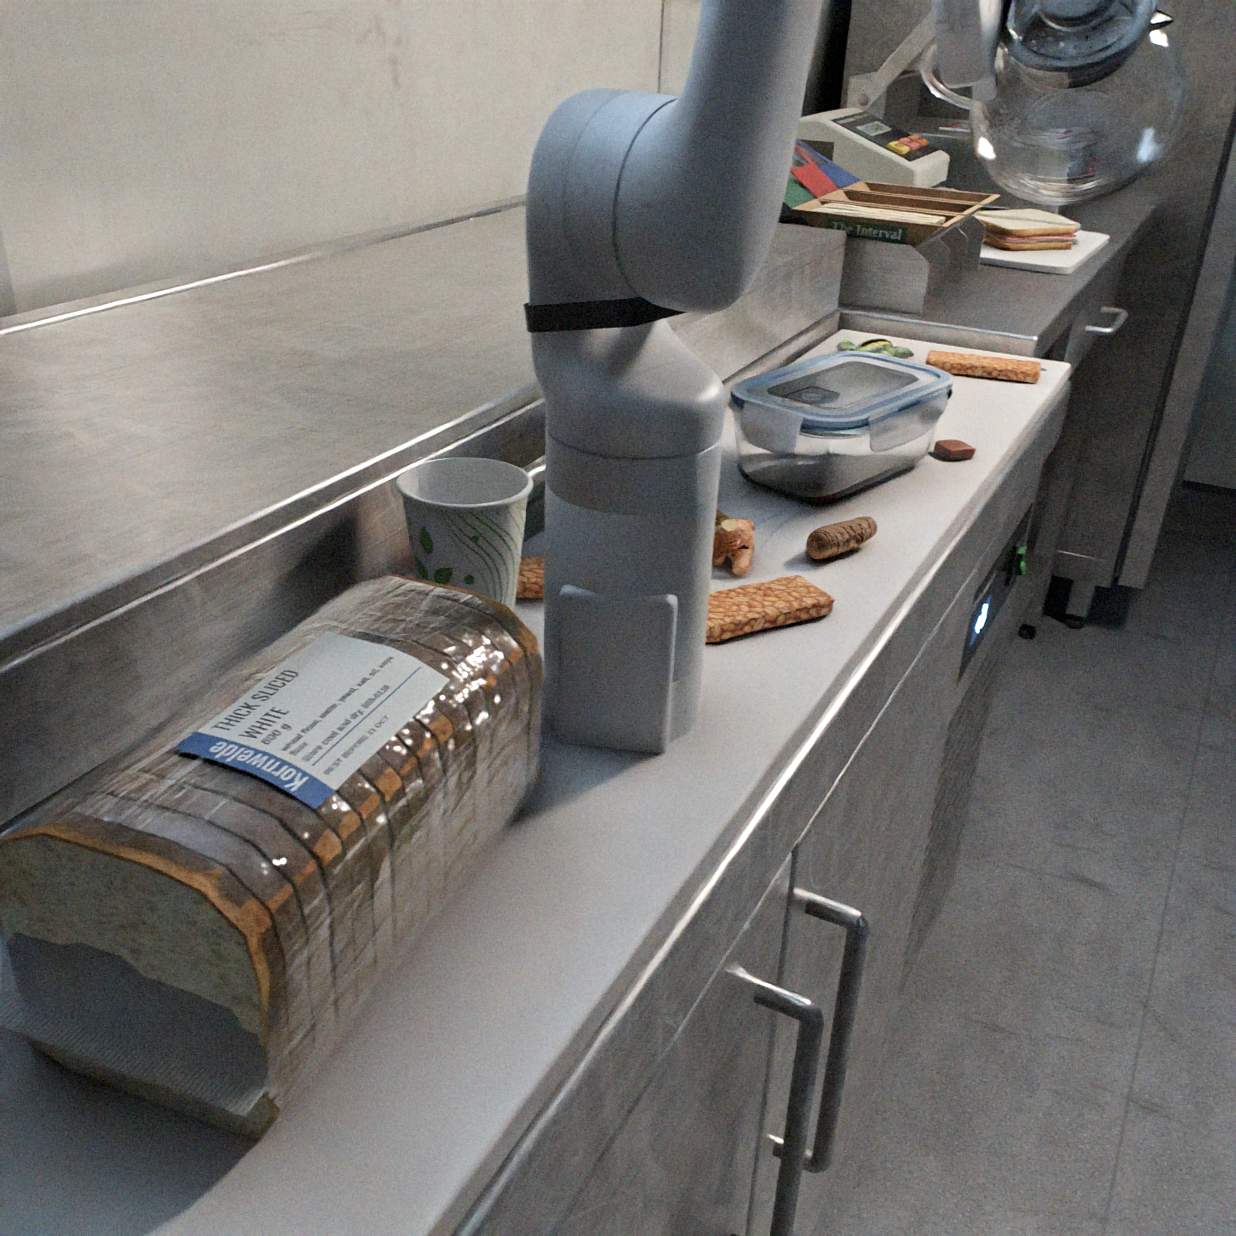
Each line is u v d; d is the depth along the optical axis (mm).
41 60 995
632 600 641
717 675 762
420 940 547
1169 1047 1684
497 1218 463
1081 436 2474
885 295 1531
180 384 860
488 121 1549
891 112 2230
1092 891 1963
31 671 565
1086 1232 1433
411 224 1379
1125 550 2599
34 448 742
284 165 1257
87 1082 475
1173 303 2366
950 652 1147
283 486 706
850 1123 1331
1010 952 1832
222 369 895
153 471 718
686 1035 653
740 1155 853
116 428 778
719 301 570
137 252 1122
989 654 1465
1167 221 2316
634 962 552
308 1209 431
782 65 544
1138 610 2845
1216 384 3088
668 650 652
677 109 533
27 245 1023
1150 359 2424
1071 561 2654
